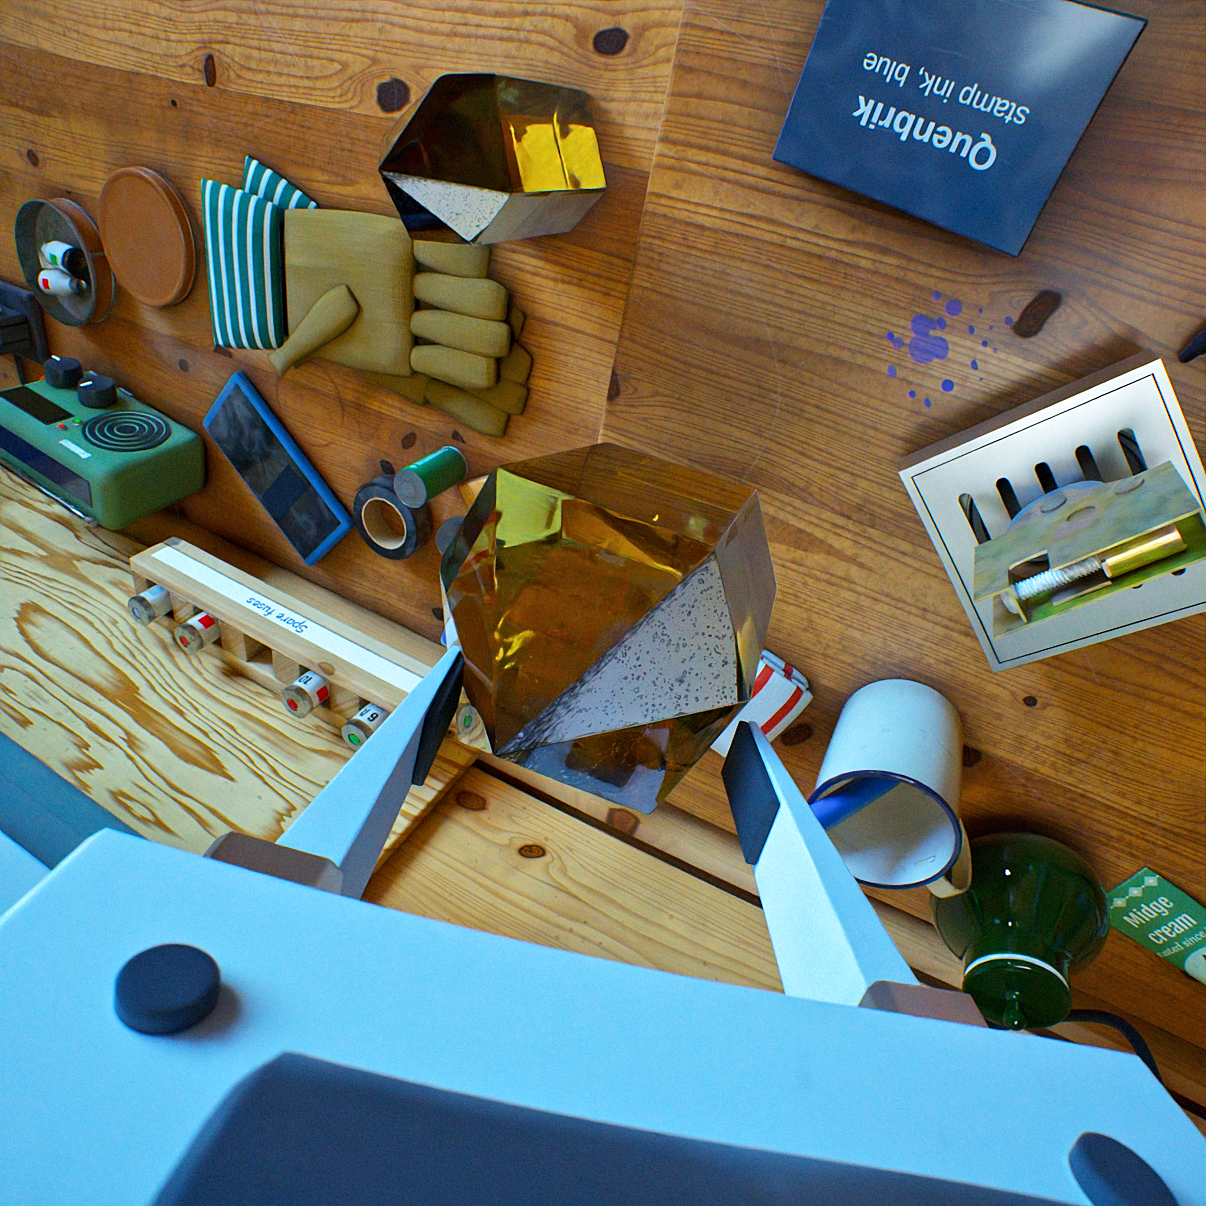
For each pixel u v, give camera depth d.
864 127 0.263
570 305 0.428
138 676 0.502
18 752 0.347
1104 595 0.217
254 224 0.462
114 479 0.543
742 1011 0.055
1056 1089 0.054
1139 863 0.364
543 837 0.475
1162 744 0.332
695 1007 0.054
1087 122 0.234
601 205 0.394
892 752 0.327
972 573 0.302
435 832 0.464
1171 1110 0.054
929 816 0.366
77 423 0.570
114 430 0.577
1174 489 0.211
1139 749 0.338
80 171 0.545
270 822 0.431
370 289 0.450
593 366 0.440
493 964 0.053
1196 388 0.266
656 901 0.450
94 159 0.533
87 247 0.555
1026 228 0.255
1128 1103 0.054
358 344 0.473
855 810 0.337
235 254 0.477
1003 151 0.248
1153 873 0.361
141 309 0.585
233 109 0.461
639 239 0.336
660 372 0.361
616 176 0.383
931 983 0.443
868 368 0.318
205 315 0.556
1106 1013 0.328
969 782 0.388
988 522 0.290
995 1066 0.055
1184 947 0.364
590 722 0.131
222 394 0.568
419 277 0.439
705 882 0.486
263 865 0.071
